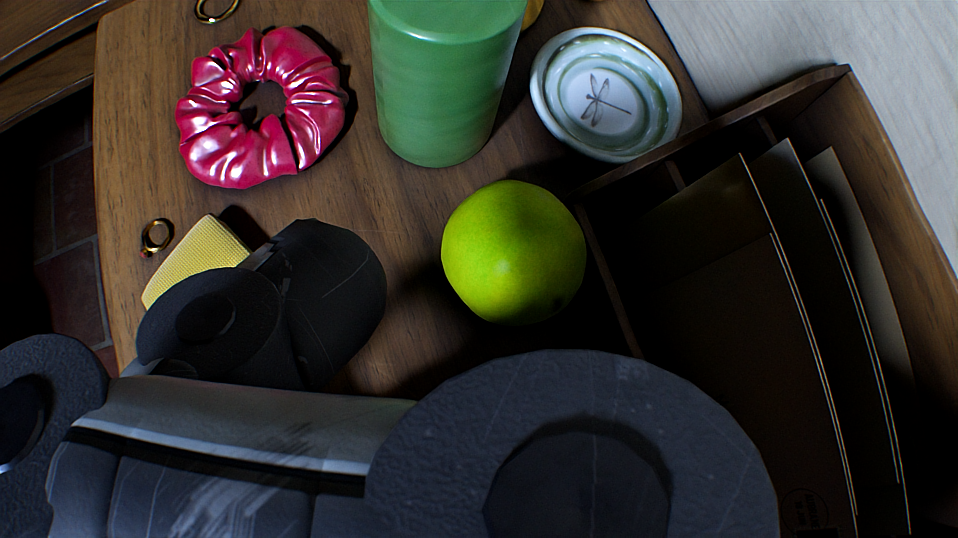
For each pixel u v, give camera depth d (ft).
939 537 0.596
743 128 0.792
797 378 0.652
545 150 1.068
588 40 1.082
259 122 1.019
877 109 0.745
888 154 0.639
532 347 0.972
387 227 0.996
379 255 0.982
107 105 0.993
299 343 0.277
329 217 0.988
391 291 0.969
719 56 1.127
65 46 1.472
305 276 0.290
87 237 3.508
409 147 0.964
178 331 0.248
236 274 0.283
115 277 0.911
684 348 0.824
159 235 0.942
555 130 0.996
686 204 0.781
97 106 0.996
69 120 3.707
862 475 0.645
